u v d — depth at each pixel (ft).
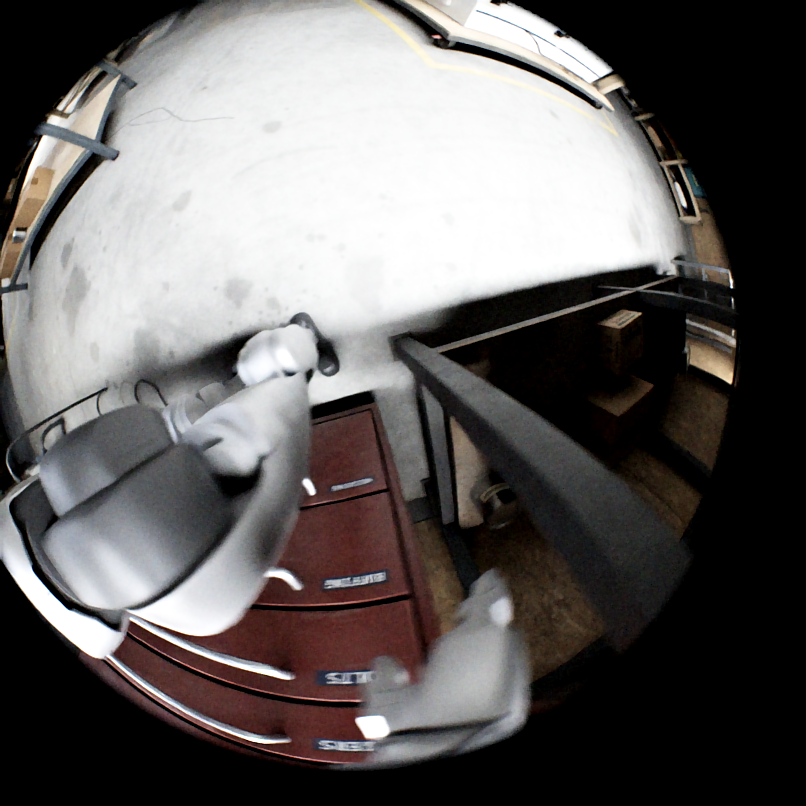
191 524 0.234
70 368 2.355
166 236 2.012
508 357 1.599
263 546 0.321
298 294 2.250
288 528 0.429
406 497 2.893
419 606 0.507
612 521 0.211
